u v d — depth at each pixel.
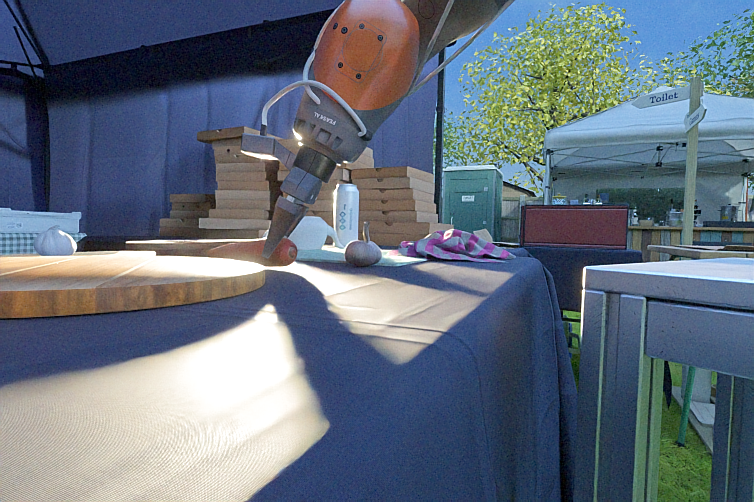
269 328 0.228
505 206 9.924
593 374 0.291
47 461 0.096
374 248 0.635
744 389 0.489
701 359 0.244
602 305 0.286
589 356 0.293
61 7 2.583
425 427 0.144
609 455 0.289
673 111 5.543
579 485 0.299
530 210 2.019
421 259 0.784
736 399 0.500
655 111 5.683
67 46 2.908
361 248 0.627
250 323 0.238
